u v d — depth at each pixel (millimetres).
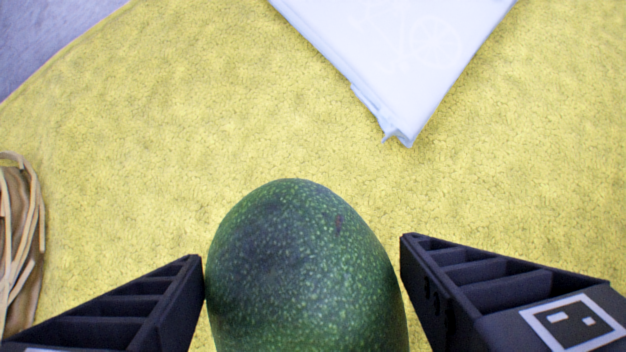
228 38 253
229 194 219
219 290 125
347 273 121
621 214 184
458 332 90
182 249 212
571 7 231
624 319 68
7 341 79
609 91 208
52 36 292
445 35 220
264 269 120
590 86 211
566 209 191
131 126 242
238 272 122
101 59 266
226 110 236
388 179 210
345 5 233
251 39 250
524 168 201
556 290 95
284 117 229
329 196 134
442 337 99
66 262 210
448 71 213
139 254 214
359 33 225
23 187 228
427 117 207
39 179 240
